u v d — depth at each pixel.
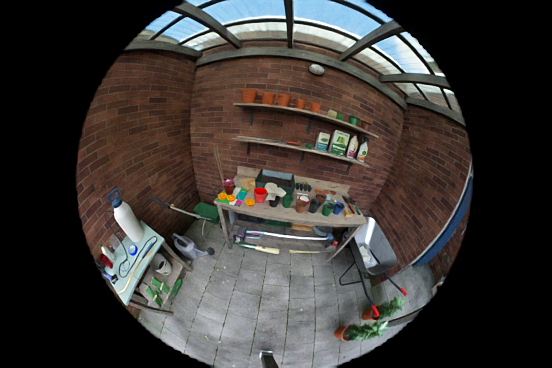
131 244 0.299
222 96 0.946
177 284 0.571
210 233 1.376
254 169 1.269
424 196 0.470
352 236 0.929
